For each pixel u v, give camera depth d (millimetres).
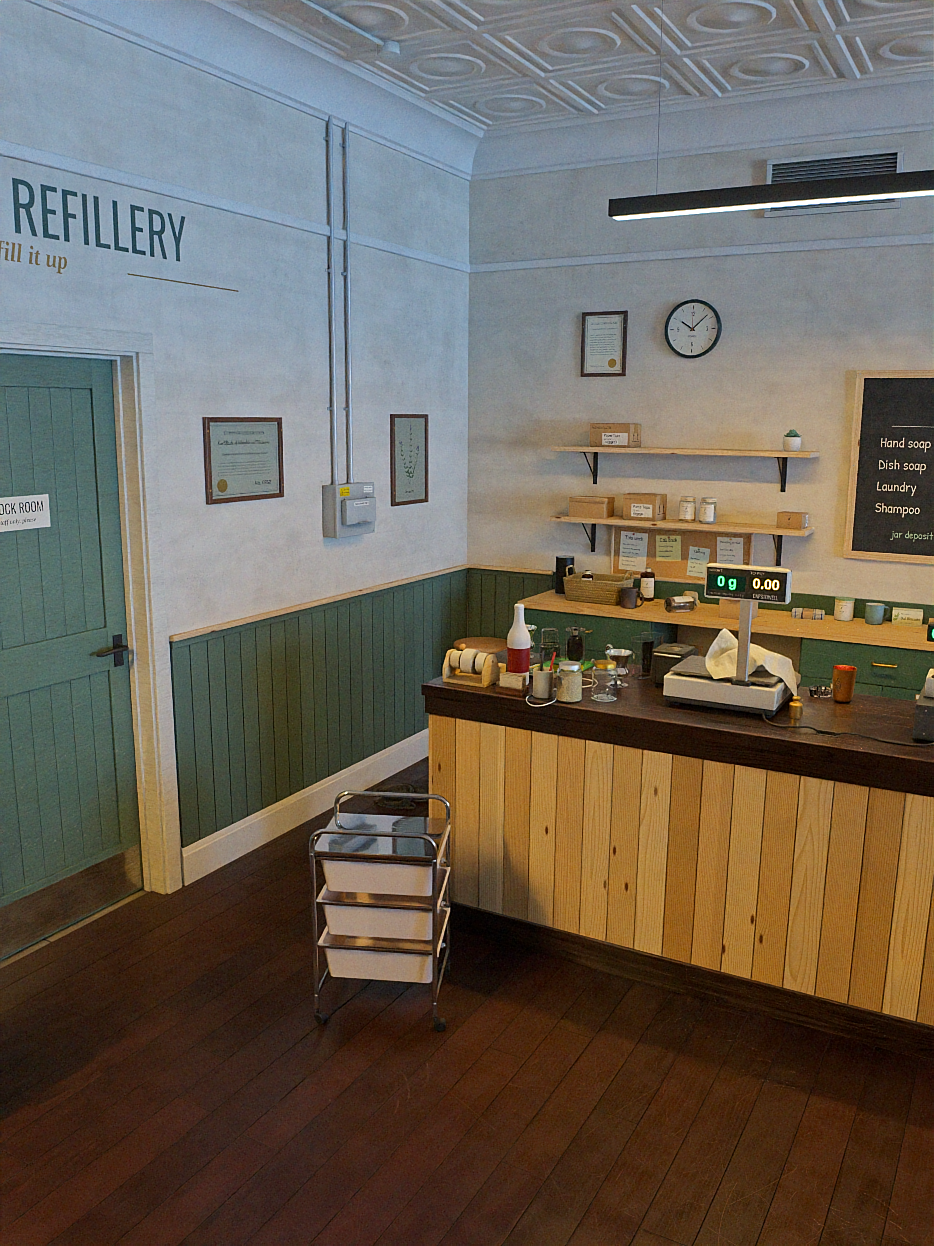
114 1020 3096
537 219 5242
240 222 3921
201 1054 2935
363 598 4903
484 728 3486
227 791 4188
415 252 4974
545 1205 2368
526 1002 3222
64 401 3425
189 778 3983
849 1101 2736
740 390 4888
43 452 3373
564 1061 2920
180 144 3608
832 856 2968
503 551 5676
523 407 5466
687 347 4954
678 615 4824
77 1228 2274
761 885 3092
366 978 3111
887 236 4433
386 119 4592
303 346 4337
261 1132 2610
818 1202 2371
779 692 3161
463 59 4059
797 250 4631
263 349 4117
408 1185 2430
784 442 4693
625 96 4522
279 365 4214
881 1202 2367
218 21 3557
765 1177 2455
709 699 3218
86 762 3670
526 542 5596
